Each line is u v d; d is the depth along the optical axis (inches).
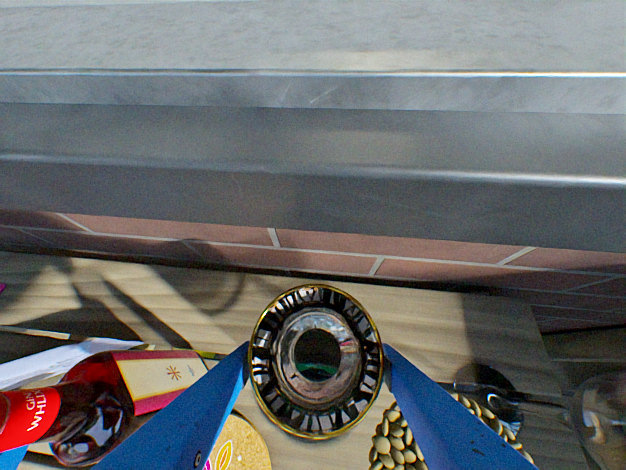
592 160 2.93
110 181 3.89
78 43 4.18
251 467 7.45
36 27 4.68
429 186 3.16
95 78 3.74
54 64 3.81
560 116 3.37
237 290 10.64
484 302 9.84
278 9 4.51
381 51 3.48
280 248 9.54
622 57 3.07
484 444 2.27
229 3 4.80
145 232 9.62
